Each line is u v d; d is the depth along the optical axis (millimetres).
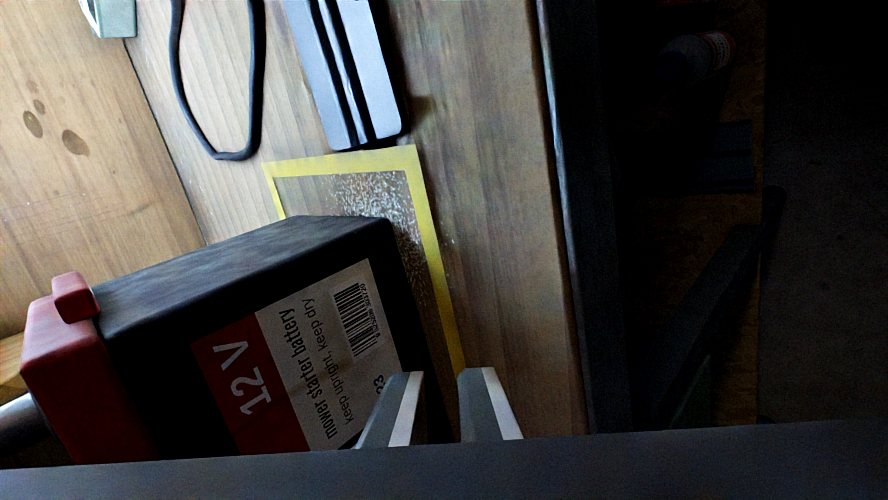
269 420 193
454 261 213
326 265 209
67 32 450
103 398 148
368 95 203
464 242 202
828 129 764
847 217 790
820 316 877
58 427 141
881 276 787
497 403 76
